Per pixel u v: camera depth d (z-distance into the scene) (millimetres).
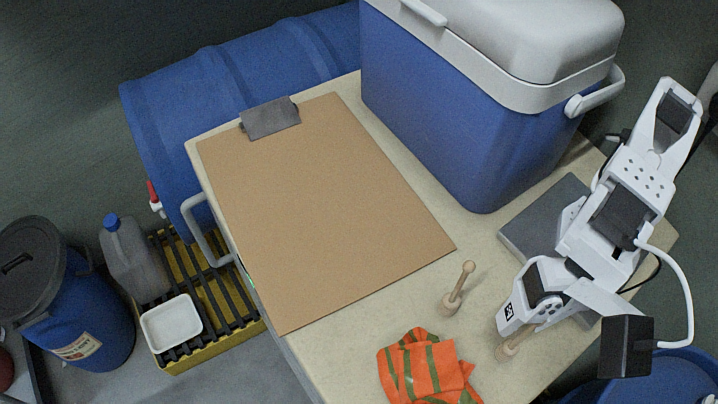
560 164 584
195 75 778
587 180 567
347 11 918
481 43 367
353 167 570
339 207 532
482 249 501
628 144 264
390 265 485
